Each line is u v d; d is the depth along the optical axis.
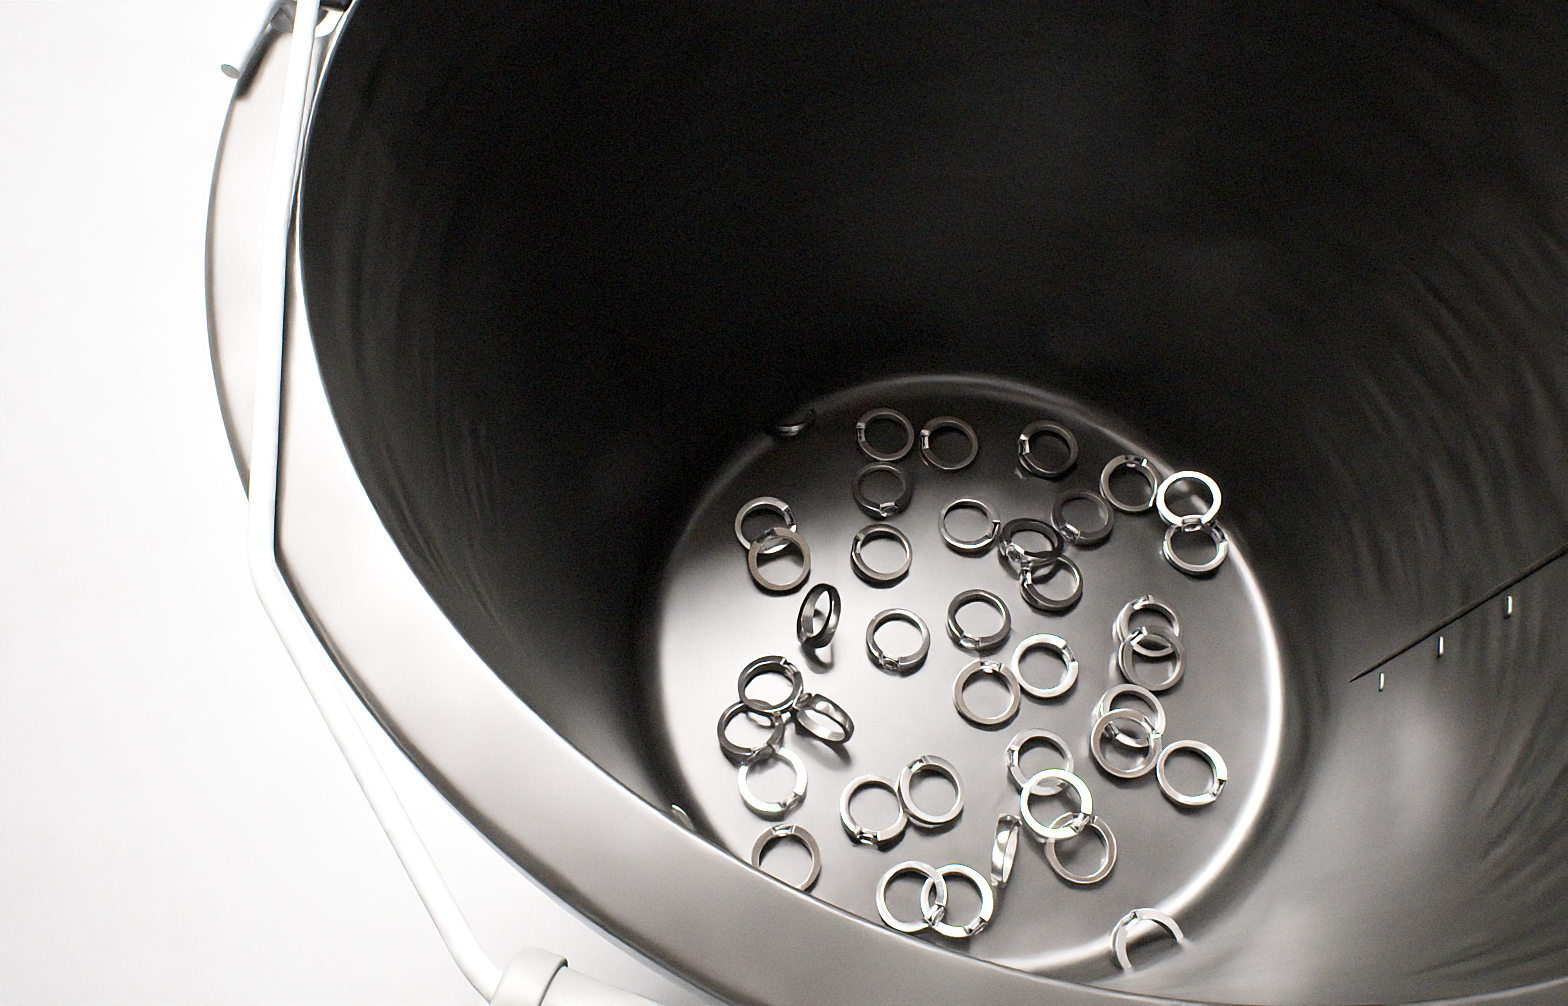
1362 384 0.402
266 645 0.468
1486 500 0.358
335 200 0.237
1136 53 0.385
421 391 0.265
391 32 0.259
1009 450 0.492
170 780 0.443
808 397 0.495
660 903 0.167
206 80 0.601
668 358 0.424
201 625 0.471
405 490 0.227
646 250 0.385
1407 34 0.341
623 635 0.433
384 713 0.179
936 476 0.486
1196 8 0.368
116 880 0.427
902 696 0.444
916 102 0.403
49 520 0.491
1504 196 0.338
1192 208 0.416
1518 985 0.164
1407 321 0.379
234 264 0.216
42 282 0.544
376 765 0.175
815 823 0.423
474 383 0.303
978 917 0.404
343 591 0.187
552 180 0.332
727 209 0.403
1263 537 0.464
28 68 0.604
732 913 0.166
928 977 0.163
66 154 0.579
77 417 0.513
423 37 0.270
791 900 0.167
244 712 0.455
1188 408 0.472
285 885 0.427
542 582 0.335
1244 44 0.370
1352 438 0.412
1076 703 0.444
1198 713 0.443
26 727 0.452
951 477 0.486
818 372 0.490
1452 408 0.370
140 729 0.452
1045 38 0.387
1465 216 0.351
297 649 0.180
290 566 0.189
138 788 0.442
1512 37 0.321
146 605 0.474
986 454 0.491
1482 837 0.281
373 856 0.432
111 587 0.478
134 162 0.577
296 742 0.450
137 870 0.429
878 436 0.494
